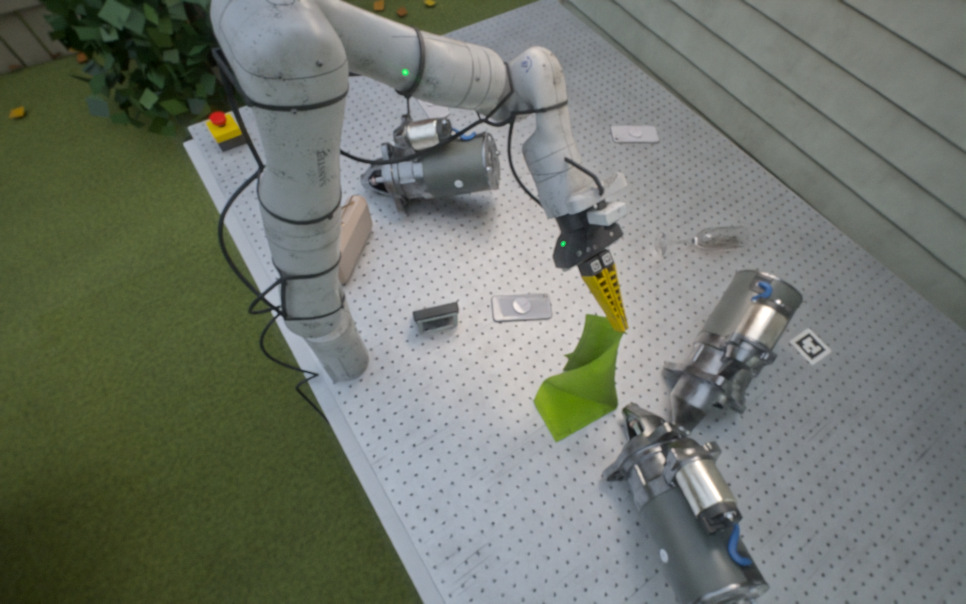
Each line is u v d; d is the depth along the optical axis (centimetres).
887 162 132.0
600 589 82.3
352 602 155.4
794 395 101.0
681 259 116.8
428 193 111.9
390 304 107.2
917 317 112.2
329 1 42.7
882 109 127.1
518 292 110.2
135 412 181.7
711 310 110.2
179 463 173.6
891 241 139.9
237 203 119.1
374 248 114.4
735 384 87.9
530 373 100.8
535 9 165.5
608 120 139.8
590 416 96.8
